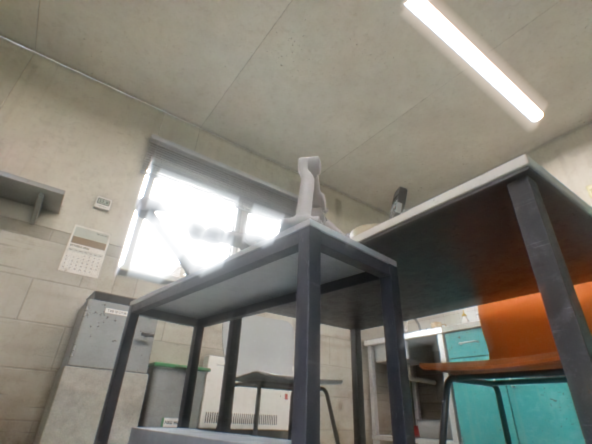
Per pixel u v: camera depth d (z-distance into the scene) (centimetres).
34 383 175.9
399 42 225.1
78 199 222.0
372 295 131.0
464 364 94.4
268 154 327.2
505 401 208.2
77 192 223.3
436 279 113.9
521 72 240.1
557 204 73.1
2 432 162.5
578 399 48.8
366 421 282.9
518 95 247.8
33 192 191.8
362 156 324.0
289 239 76.7
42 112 229.7
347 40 225.5
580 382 49.2
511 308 130.8
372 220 390.9
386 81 251.4
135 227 244.8
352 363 172.7
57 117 234.1
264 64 243.6
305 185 114.1
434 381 307.5
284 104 274.1
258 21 217.1
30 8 215.8
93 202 226.6
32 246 198.0
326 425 260.9
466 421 222.1
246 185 301.0
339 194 374.9
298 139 307.9
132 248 238.1
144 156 260.3
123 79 259.5
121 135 256.0
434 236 87.8
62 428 151.5
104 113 254.9
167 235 139.9
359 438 155.3
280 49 233.1
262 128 298.0
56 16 219.5
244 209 289.4
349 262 81.5
